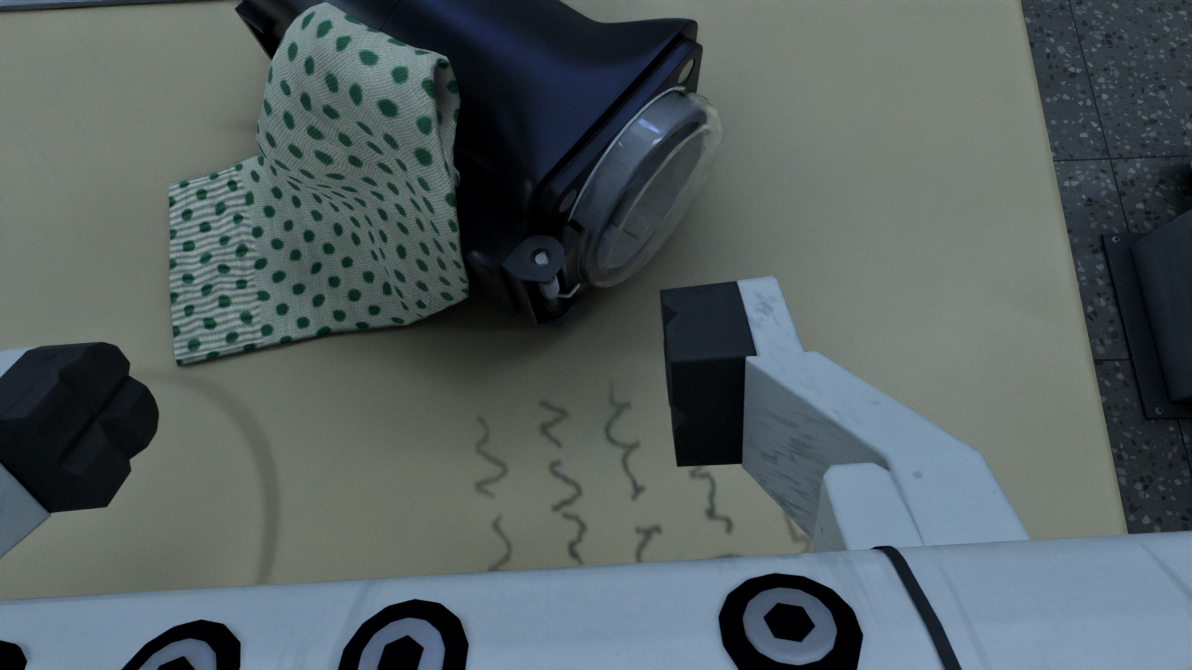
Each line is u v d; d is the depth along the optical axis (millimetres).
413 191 146
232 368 188
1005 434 170
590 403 179
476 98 145
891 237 187
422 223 156
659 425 176
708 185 195
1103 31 1062
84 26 225
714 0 213
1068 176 996
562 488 173
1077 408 171
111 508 179
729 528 168
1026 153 192
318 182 160
